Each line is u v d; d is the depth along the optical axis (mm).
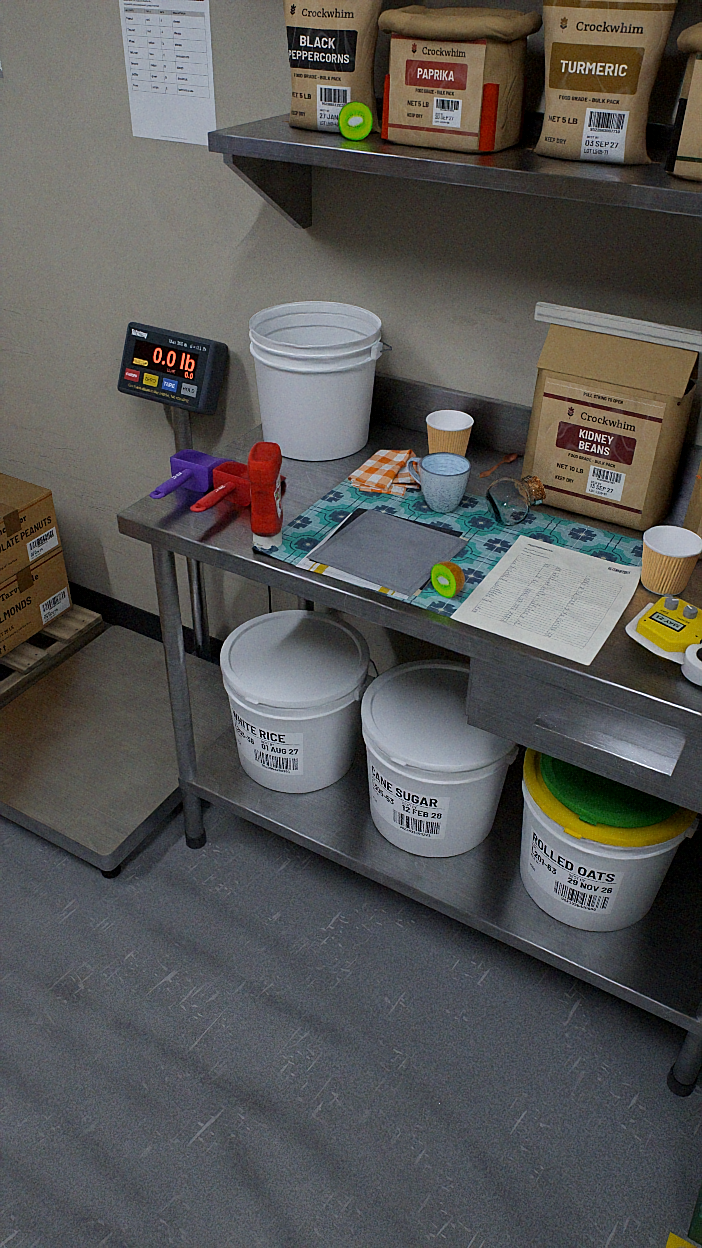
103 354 2342
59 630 2642
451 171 1396
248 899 2075
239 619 2579
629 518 1632
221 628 2638
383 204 1775
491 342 1802
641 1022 1851
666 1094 1736
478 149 1435
